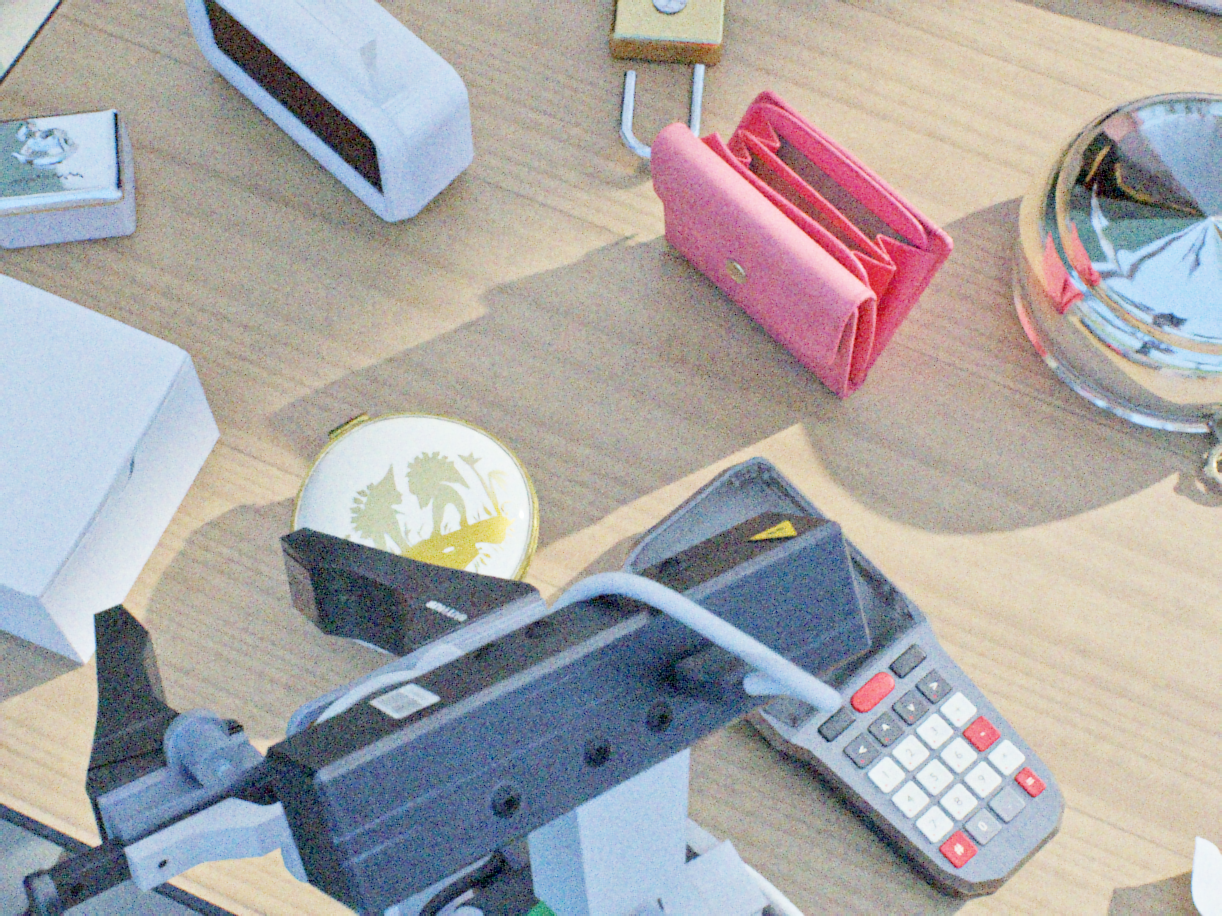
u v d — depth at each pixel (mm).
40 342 653
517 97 785
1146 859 651
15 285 663
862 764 635
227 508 701
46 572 618
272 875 642
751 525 399
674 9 783
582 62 794
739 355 734
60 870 453
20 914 1370
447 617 520
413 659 484
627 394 725
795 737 640
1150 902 644
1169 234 701
